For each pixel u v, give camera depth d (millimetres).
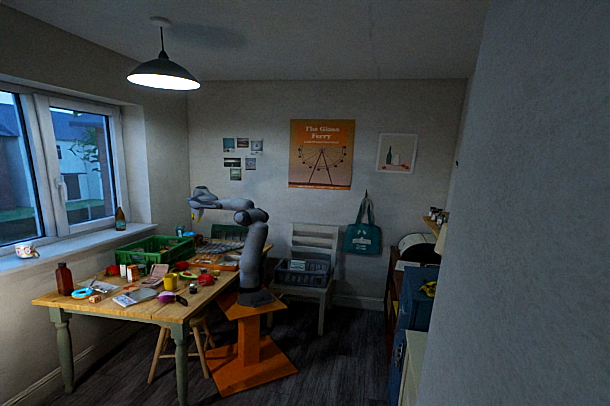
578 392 118
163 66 1416
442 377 290
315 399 1795
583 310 118
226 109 2671
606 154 115
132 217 2464
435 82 2328
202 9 1334
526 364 152
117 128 2222
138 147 2307
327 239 2697
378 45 1679
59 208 1877
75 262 1844
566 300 127
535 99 172
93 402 1745
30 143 1733
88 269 1934
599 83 124
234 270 2051
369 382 1942
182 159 2745
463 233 273
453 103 2340
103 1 1317
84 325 1957
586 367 115
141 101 2205
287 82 2525
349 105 2480
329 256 2823
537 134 165
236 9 1320
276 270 2422
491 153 227
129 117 2262
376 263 2757
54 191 1837
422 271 1523
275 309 1879
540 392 140
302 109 2555
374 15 1330
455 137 2394
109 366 2018
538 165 160
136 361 2068
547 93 160
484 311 208
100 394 1798
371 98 2437
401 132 2457
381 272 2768
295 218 2795
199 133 2769
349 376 1987
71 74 1706
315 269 2657
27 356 1659
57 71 1636
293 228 2752
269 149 2687
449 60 1895
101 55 1870
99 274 1935
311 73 2300
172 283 1720
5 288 1514
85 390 1826
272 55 1909
